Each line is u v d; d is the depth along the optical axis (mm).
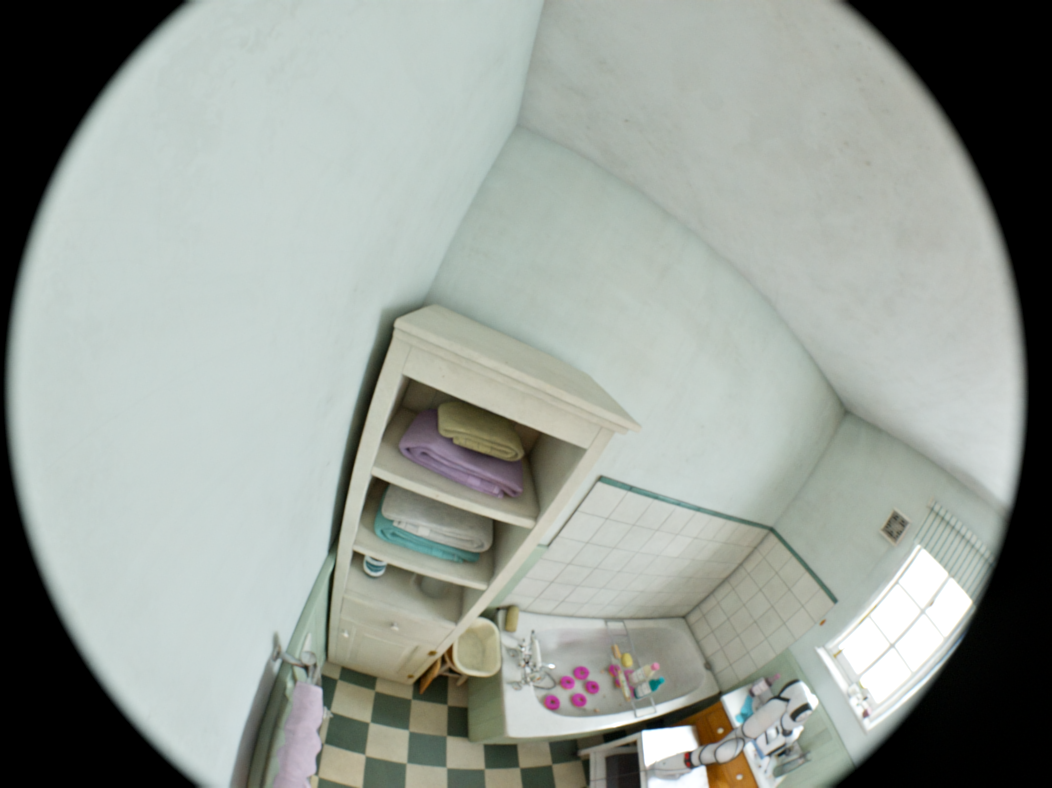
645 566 1307
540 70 394
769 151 303
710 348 944
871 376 646
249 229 117
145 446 79
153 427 85
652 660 1515
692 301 883
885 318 380
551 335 888
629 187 749
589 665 1453
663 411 1010
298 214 155
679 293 871
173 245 68
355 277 309
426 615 807
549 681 1272
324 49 71
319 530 540
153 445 86
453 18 127
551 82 425
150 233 51
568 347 904
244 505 209
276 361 213
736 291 880
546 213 766
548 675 1309
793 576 1082
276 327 194
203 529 140
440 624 806
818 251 437
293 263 180
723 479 1169
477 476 677
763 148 307
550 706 1078
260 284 152
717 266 846
